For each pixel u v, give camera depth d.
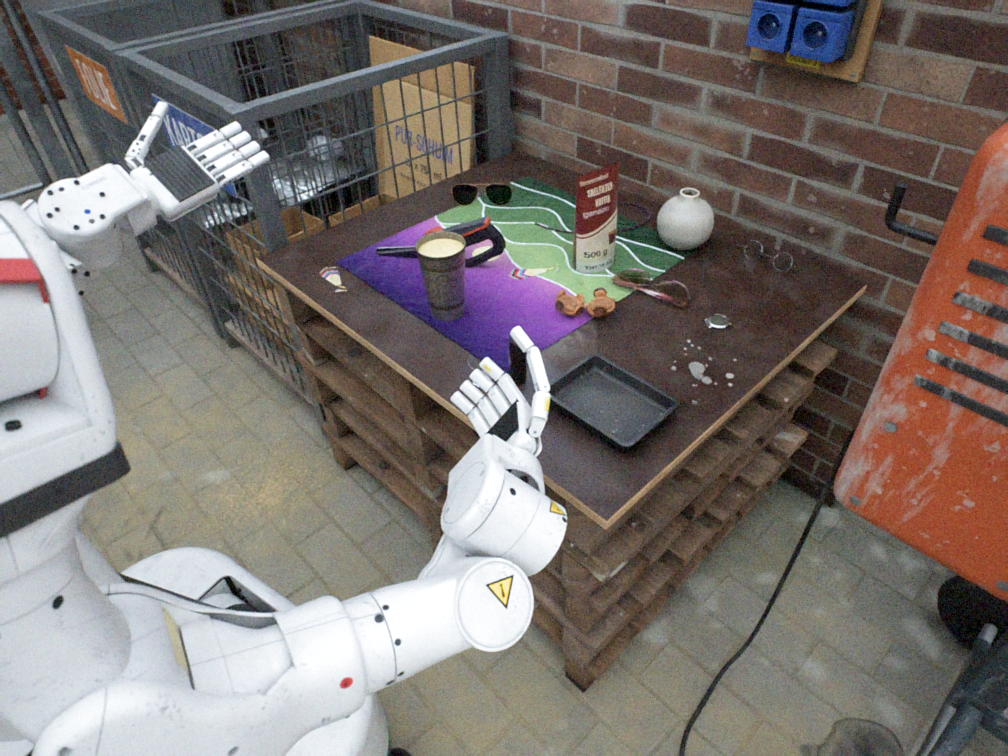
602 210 1.199
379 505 1.623
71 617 0.380
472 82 1.687
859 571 1.447
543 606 1.167
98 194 0.813
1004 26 0.929
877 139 1.122
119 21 2.129
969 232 0.545
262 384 1.974
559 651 1.331
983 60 0.965
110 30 2.124
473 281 1.254
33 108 2.543
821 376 1.427
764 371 1.040
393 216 1.464
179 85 1.354
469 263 1.282
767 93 1.222
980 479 0.638
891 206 0.623
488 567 0.576
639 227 1.393
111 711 0.380
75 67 1.922
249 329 1.908
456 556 0.645
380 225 1.435
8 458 0.328
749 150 1.302
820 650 1.316
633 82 1.421
